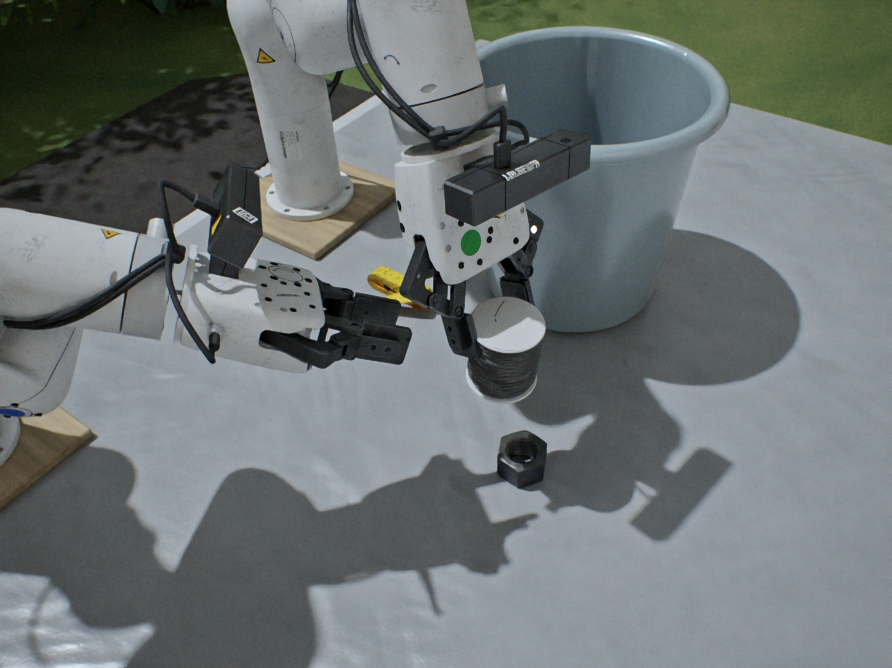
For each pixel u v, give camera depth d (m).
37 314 0.521
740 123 1.240
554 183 0.556
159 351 0.911
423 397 0.841
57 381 0.565
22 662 0.640
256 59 0.922
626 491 0.742
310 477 0.770
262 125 1.007
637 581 0.674
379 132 1.264
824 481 0.739
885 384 0.825
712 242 1.017
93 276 0.516
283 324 0.547
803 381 0.833
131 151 2.840
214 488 0.765
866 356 0.856
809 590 0.659
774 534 0.700
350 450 0.793
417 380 0.860
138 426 0.827
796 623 0.638
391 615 0.661
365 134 1.262
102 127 2.989
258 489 0.762
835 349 0.866
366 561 0.700
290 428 0.817
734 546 0.694
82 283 0.514
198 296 0.534
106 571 0.702
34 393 0.548
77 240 0.518
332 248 1.042
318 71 0.606
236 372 0.880
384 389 0.852
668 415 0.808
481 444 0.791
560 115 0.940
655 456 0.770
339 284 0.986
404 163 0.585
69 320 0.519
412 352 0.892
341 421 0.821
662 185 0.754
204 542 0.720
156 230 0.568
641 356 0.871
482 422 0.812
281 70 0.931
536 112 0.931
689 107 0.831
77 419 0.823
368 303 0.633
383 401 0.839
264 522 0.734
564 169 0.558
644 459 0.768
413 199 0.578
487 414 0.820
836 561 0.677
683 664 0.619
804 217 1.049
